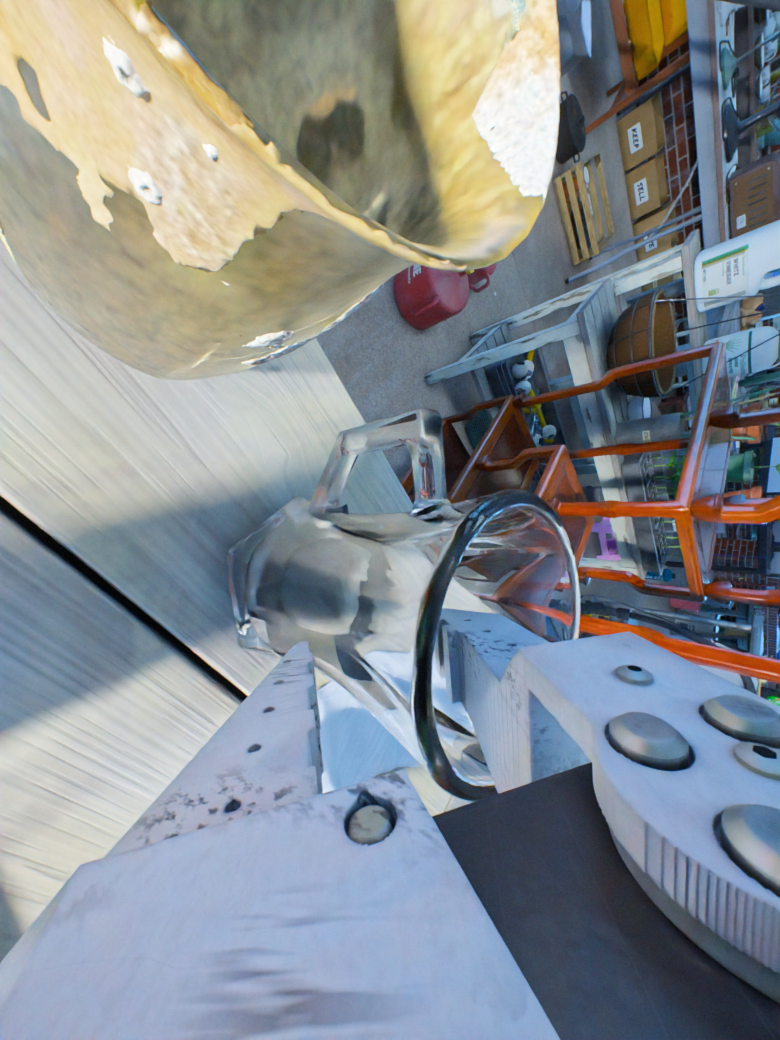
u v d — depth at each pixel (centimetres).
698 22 143.6
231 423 13.9
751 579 516.1
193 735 13.4
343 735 17.6
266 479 14.9
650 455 127.2
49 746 10.7
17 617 10.2
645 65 206.0
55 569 10.7
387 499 19.3
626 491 130.1
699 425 70.1
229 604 14.1
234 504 14.1
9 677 10.1
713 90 149.7
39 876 10.7
